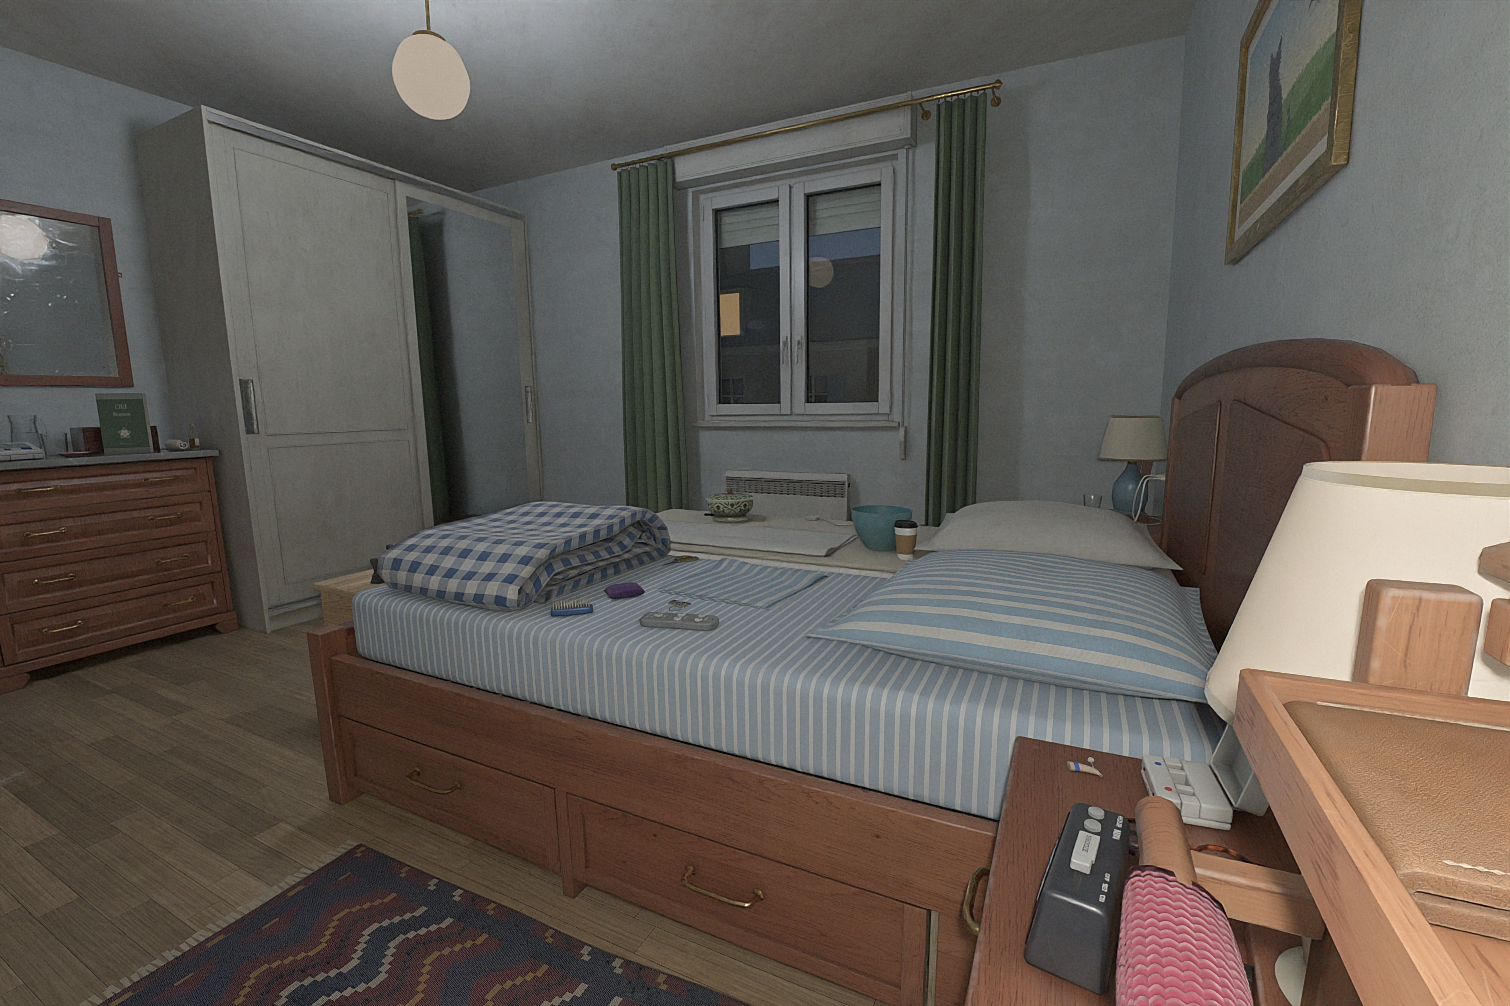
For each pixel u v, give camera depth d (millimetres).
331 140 3490
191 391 2933
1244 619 422
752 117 3328
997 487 3159
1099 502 2969
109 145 2787
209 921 1258
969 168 2845
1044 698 975
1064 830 545
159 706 2205
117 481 2575
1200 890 287
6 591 2306
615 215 3907
